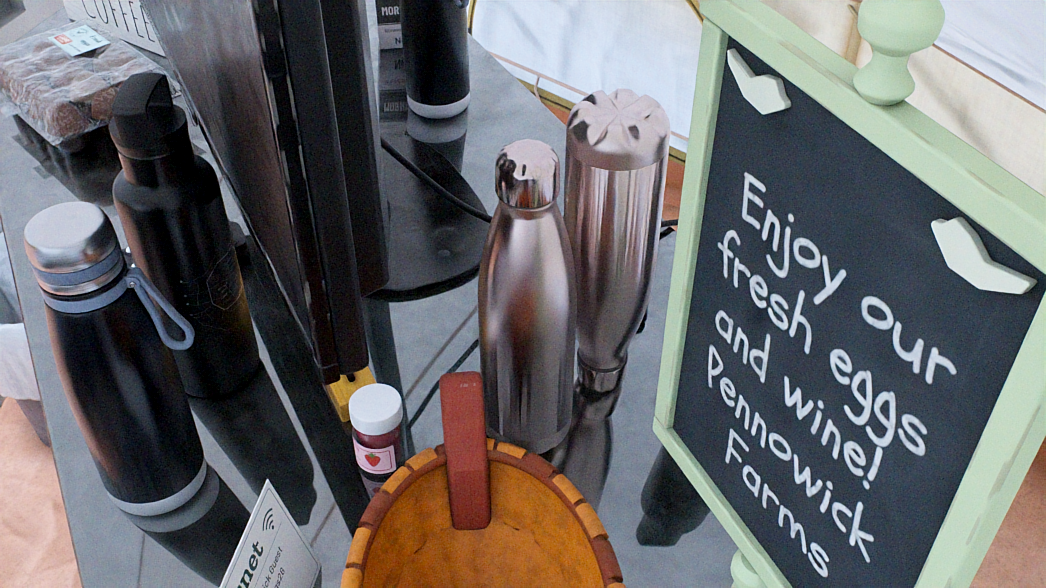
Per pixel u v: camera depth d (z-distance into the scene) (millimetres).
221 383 820
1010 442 337
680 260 516
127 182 713
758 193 443
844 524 453
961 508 369
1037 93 1355
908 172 354
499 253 663
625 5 2132
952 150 332
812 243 417
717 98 450
